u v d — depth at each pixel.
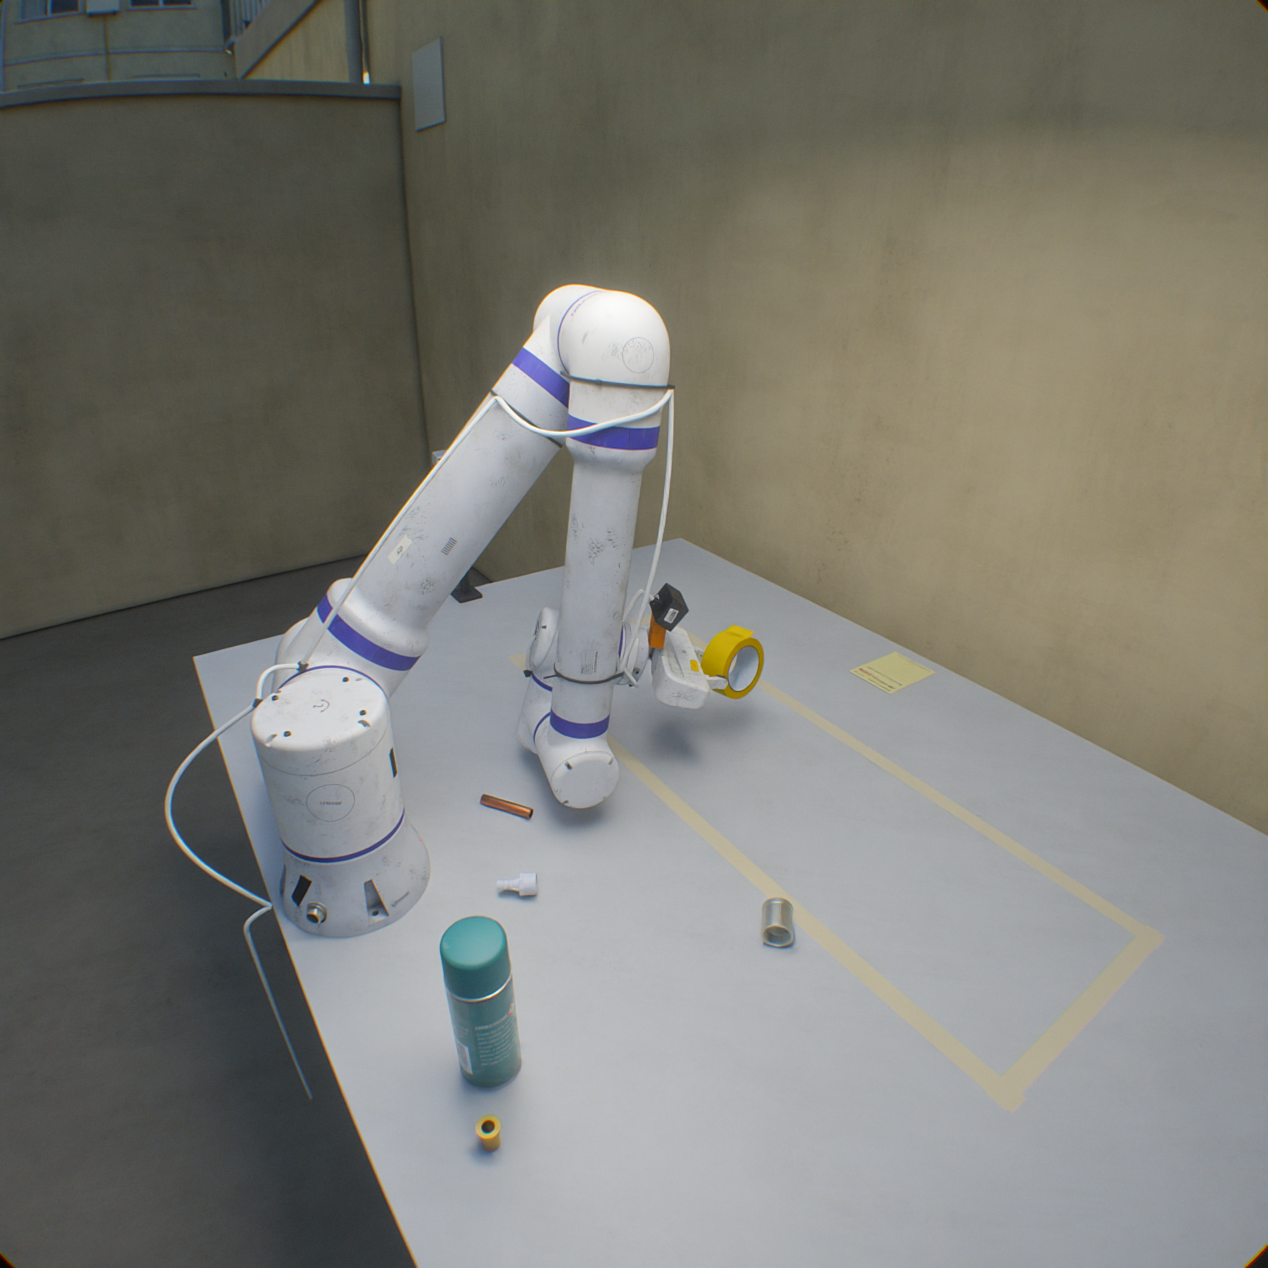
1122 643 1.419
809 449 1.960
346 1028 0.819
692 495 2.407
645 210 2.235
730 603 1.813
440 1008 0.848
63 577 3.419
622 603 0.991
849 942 0.939
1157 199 1.154
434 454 1.639
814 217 1.750
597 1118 0.737
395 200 3.642
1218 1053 0.770
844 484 1.895
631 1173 0.688
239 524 3.826
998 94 1.315
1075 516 1.436
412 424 4.157
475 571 4.112
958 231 1.470
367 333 3.828
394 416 4.081
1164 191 1.141
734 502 2.252
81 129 2.771
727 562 2.042
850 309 1.741
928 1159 0.694
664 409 2.412
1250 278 1.075
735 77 1.814
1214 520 1.225
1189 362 1.192
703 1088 0.768
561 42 2.336
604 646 0.997
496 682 1.480
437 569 1.003
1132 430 1.303
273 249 3.417
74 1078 1.532
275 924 1.978
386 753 0.904
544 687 1.160
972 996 0.863
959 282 1.502
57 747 2.630
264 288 3.464
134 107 2.853
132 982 1.780
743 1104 0.752
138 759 2.590
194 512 3.674
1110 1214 0.628
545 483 3.205
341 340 3.768
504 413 0.956
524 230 2.826
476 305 3.313
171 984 1.786
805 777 1.232
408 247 3.772
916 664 1.561
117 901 2.011
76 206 2.883
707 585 1.905
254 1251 1.260
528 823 1.127
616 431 0.859
